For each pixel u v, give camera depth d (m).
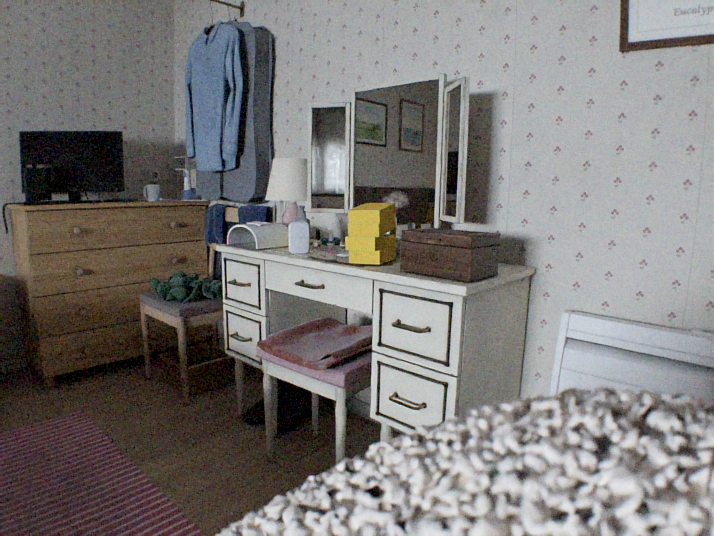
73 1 2.301
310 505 0.252
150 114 2.729
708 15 1.025
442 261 1.192
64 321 2.153
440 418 1.211
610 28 1.194
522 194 1.432
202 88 2.253
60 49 2.300
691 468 0.180
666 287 1.186
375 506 0.226
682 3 1.059
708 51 1.045
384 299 1.293
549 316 1.419
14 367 2.335
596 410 0.224
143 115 2.698
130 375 2.382
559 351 1.304
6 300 2.282
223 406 2.079
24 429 1.762
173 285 2.142
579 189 1.313
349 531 0.221
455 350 1.157
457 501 0.206
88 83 2.437
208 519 1.338
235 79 2.058
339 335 1.627
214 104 2.226
